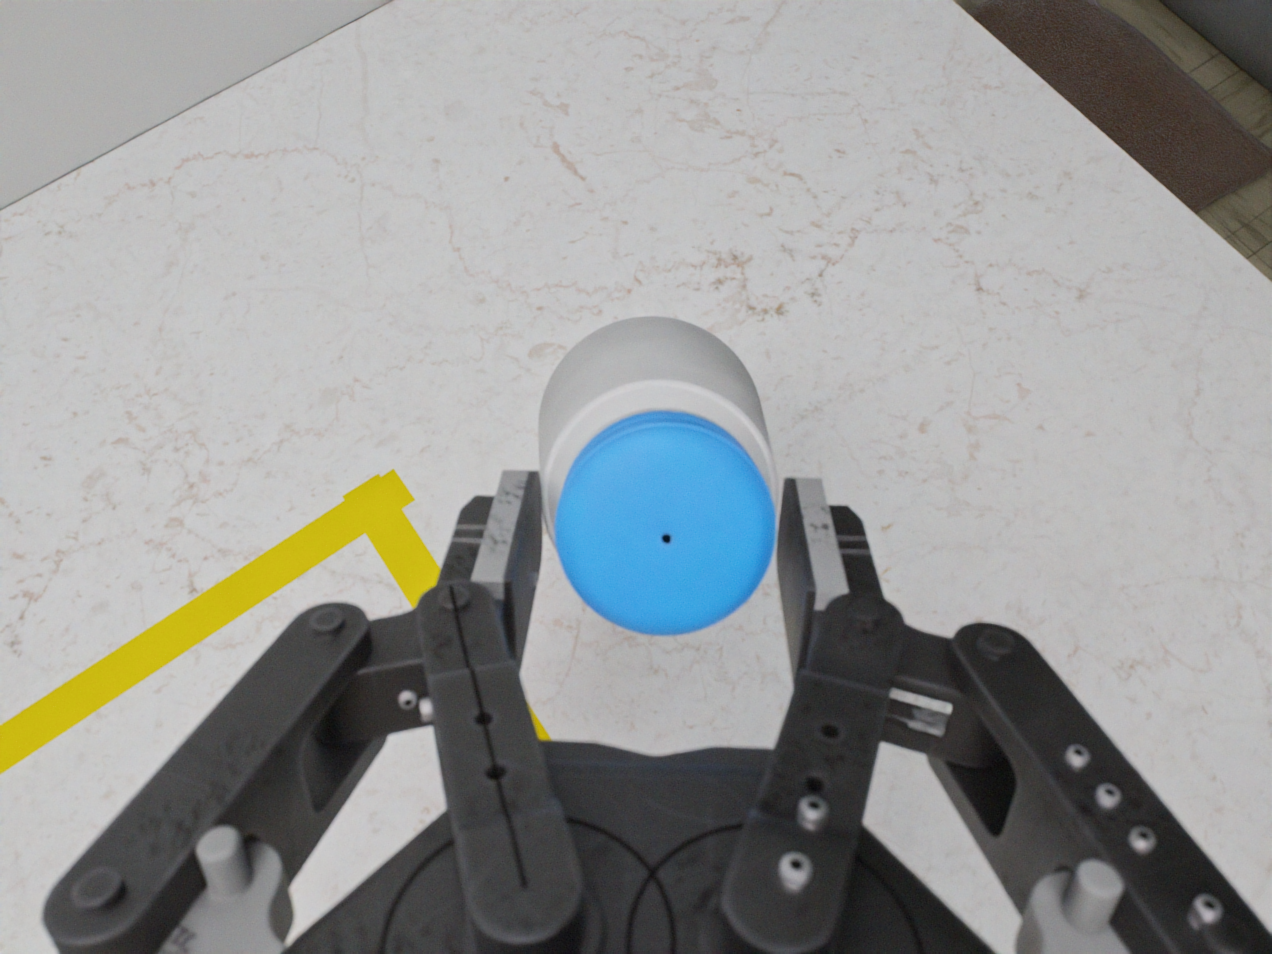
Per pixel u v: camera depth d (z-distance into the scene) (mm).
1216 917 104
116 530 446
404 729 154
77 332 485
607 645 419
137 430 464
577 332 475
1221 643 410
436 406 463
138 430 464
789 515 180
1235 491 434
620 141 516
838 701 127
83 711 416
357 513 444
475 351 473
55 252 503
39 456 461
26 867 394
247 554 440
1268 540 425
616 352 222
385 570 434
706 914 107
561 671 415
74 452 461
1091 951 111
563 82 532
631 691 411
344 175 515
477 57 541
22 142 493
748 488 165
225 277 494
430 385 467
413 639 152
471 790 115
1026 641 145
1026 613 417
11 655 426
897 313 473
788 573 179
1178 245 481
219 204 511
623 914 108
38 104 482
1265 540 425
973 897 378
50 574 439
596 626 422
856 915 108
